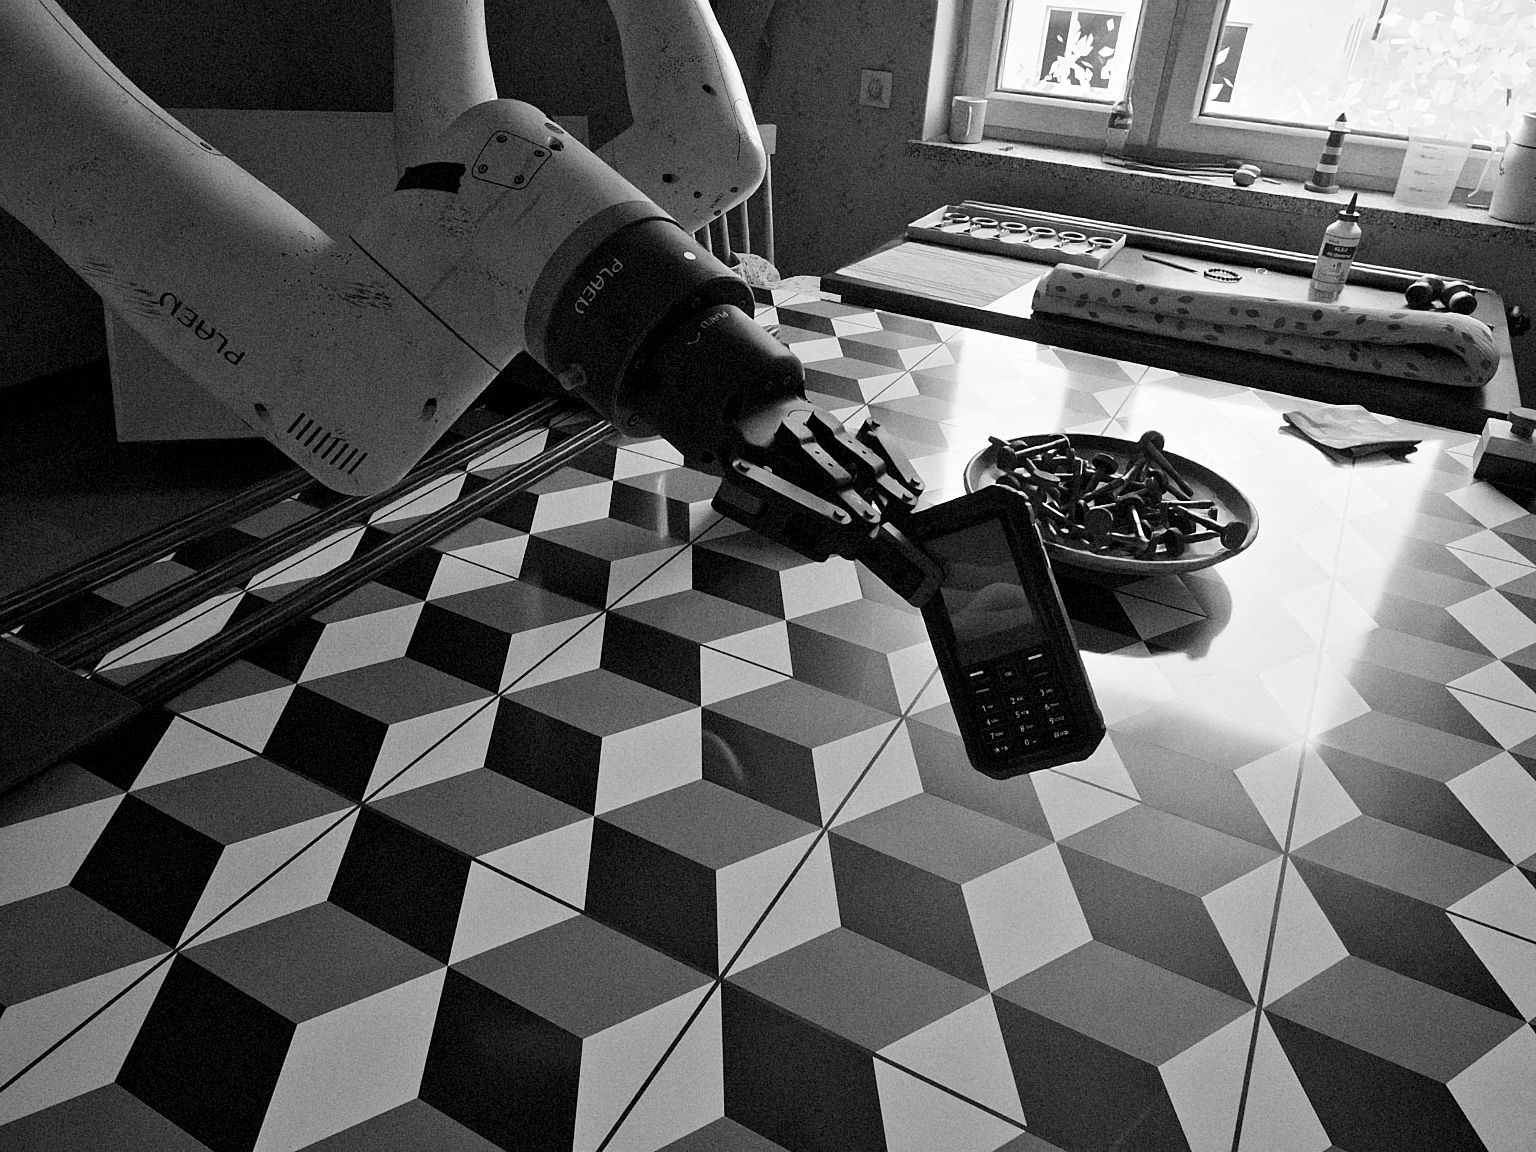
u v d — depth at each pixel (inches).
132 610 36.33
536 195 21.20
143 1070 23.23
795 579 41.60
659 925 27.22
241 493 43.49
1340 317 63.73
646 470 48.90
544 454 47.96
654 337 20.49
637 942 26.74
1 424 116.43
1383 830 31.47
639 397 21.19
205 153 21.22
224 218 20.77
